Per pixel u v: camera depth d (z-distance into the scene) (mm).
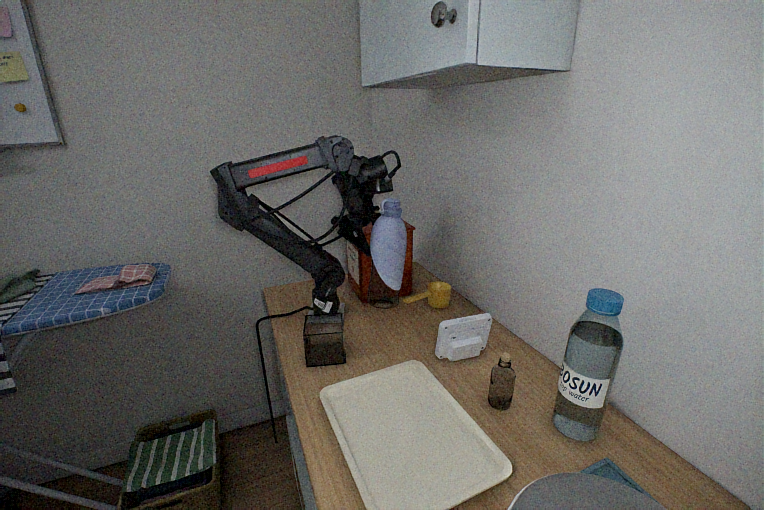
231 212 726
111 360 1333
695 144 447
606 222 579
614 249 573
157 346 1384
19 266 1128
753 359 422
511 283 814
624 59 512
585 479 371
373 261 727
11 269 1121
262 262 1442
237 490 1355
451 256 1035
